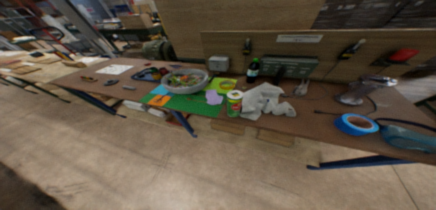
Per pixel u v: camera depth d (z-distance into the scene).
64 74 1.184
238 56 0.781
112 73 1.076
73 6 1.014
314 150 1.008
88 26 1.162
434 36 0.456
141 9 5.614
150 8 5.979
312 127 0.509
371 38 0.514
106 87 0.893
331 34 0.543
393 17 1.538
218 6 0.717
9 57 1.839
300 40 0.599
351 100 0.579
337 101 0.607
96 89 0.881
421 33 0.459
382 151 0.417
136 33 3.070
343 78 0.699
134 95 0.787
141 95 0.781
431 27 1.504
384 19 1.564
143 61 1.253
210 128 1.255
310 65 0.634
